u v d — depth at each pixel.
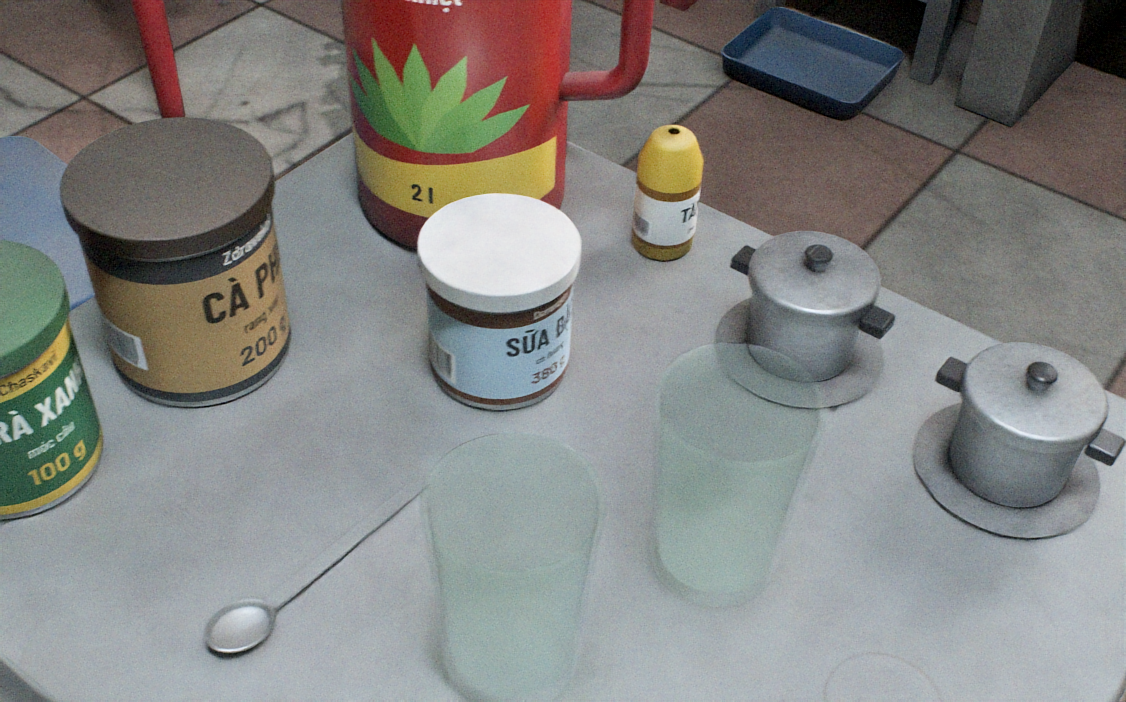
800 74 1.770
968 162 1.646
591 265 0.781
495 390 0.683
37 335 0.577
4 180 1.098
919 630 0.607
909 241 1.532
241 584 0.613
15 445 0.603
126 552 0.623
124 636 0.591
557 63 0.726
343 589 0.613
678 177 0.744
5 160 1.117
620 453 0.678
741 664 0.591
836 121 1.700
